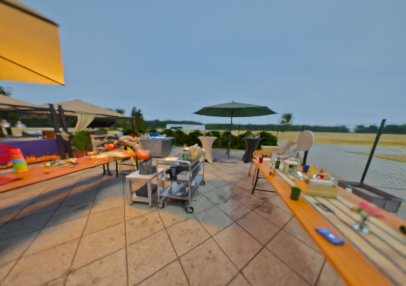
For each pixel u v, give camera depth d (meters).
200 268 1.036
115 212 1.680
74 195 2.061
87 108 5.173
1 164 3.174
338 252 0.575
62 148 4.109
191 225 1.489
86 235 1.320
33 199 1.924
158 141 4.462
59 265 1.032
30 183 1.173
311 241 1.314
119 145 1.889
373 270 0.504
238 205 1.901
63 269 1.004
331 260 0.540
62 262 1.055
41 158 3.851
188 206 1.649
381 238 0.655
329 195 1.033
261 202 1.994
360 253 0.573
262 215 1.693
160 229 1.420
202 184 2.524
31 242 1.228
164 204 1.777
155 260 1.088
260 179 2.913
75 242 1.237
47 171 1.412
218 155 5.392
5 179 1.214
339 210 0.879
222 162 4.293
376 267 0.514
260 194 2.240
